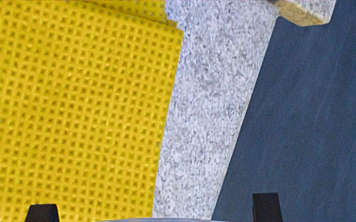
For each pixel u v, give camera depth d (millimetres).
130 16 516
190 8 553
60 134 495
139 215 520
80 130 501
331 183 1768
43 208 125
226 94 568
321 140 1753
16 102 481
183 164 551
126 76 516
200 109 558
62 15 494
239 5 572
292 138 1713
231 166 1638
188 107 553
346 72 1785
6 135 478
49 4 489
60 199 494
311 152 1739
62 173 495
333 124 1769
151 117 525
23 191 482
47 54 490
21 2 481
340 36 1775
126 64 516
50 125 491
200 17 557
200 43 557
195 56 555
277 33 1690
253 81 582
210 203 564
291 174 1713
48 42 490
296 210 1721
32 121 486
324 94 1755
